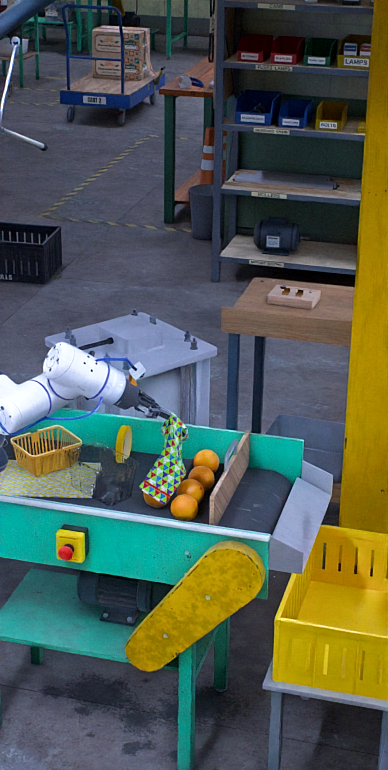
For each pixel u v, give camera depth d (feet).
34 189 30.747
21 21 8.906
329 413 19.837
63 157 33.469
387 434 14.520
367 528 15.047
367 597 12.804
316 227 25.668
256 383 17.106
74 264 25.915
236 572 11.226
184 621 11.570
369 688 11.373
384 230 13.624
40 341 22.268
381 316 14.000
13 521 11.829
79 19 46.168
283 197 24.082
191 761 12.405
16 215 28.847
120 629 12.687
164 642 11.717
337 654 11.323
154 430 12.742
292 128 23.642
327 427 16.824
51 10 45.850
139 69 37.797
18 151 33.960
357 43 23.750
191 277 25.317
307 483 12.497
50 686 13.695
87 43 48.652
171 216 28.400
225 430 12.545
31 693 13.584
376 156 13.344
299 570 11.245
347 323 14.818
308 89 24.657
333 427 16.797
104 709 13.364
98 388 10.833
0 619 12.812
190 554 11.464
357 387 14.395
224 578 11.282
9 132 9.052
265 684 11.562
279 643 11.438
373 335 14.109
